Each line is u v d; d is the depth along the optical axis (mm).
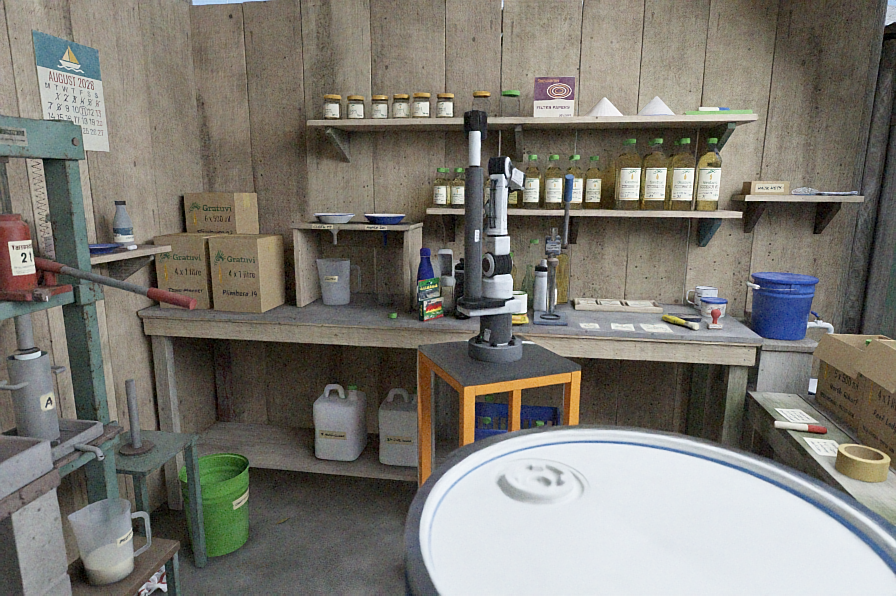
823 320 2385
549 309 2198
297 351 2809
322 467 2398
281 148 2619
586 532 717
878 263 3672
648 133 2354
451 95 2264
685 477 855
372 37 2456
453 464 849
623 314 2258
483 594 607
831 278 2349
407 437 2377
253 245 2201
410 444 2381
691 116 2066
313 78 2532
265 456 2491
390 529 2353
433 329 2100
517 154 2391
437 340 2114
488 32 2377
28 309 1450
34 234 1818
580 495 818
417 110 2255
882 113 3543
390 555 2187
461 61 2417
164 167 2430
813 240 2331
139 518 2108
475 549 683
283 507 2509
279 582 2036
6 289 1410
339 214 2454
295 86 2552
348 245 2510
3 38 1689
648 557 669
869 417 1537
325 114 2323
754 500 793
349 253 2665
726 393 2008
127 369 2255
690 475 861
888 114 3536
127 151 2210
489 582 626
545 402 2653
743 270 2398
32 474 1094
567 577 634
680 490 818
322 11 2469
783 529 726
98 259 1812
